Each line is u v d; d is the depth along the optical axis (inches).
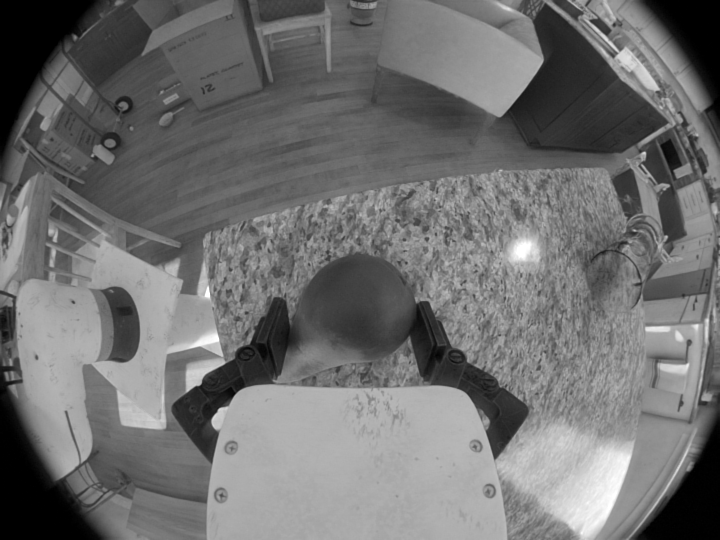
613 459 7.14
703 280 20.91
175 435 33.62
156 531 16.06
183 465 32.23
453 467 2.26
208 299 26.26
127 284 12.96
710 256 22.54
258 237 7.44
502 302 7.90
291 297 7.26
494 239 8.25
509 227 8.41
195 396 3.31
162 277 13.47
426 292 7.69
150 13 15.02
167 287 13.41
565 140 46.66
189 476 31.80
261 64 48.04
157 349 12.60
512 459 6.93
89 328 7.82
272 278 7.29
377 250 7.75
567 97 34.82
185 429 2.70
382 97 50.60
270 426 2.65
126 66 47.64
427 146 49.21
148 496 24.95
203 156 44.02
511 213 8.53
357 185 45.99
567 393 7.60
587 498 6.53
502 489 6.64
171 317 13.26
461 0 29.53
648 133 38.57
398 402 3.22
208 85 39.47
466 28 24.24
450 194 8.35
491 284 7.96
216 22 24.74
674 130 38.13
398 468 2.25
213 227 41.92
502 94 33.56
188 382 36.49
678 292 27.37
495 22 30.93
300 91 48.93
